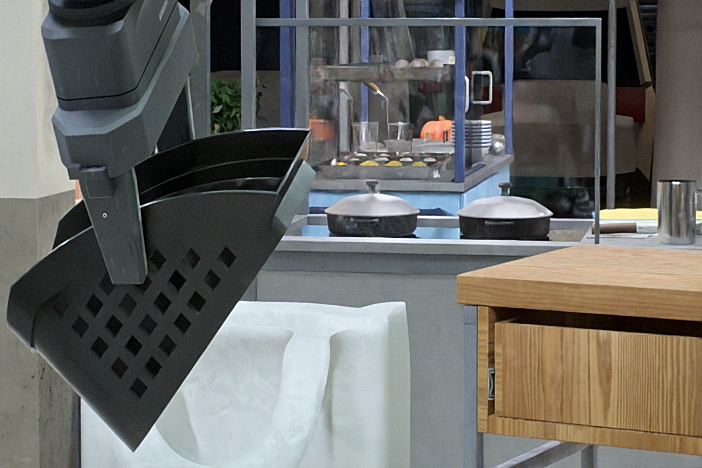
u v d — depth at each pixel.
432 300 5.054
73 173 1.115
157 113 1.131
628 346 2.958
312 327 1.542
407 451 1.508
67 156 1.119
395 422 1.463
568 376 3.007
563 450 3.396
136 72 1.110
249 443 1.436
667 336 2.928
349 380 1.419
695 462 4.957
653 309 2.939
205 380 1.439
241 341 1.426
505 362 3.056
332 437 1.424
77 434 5.301
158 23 1.141
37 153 4.970
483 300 3.071
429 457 5.080
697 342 2.906
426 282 5.054
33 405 5.003
